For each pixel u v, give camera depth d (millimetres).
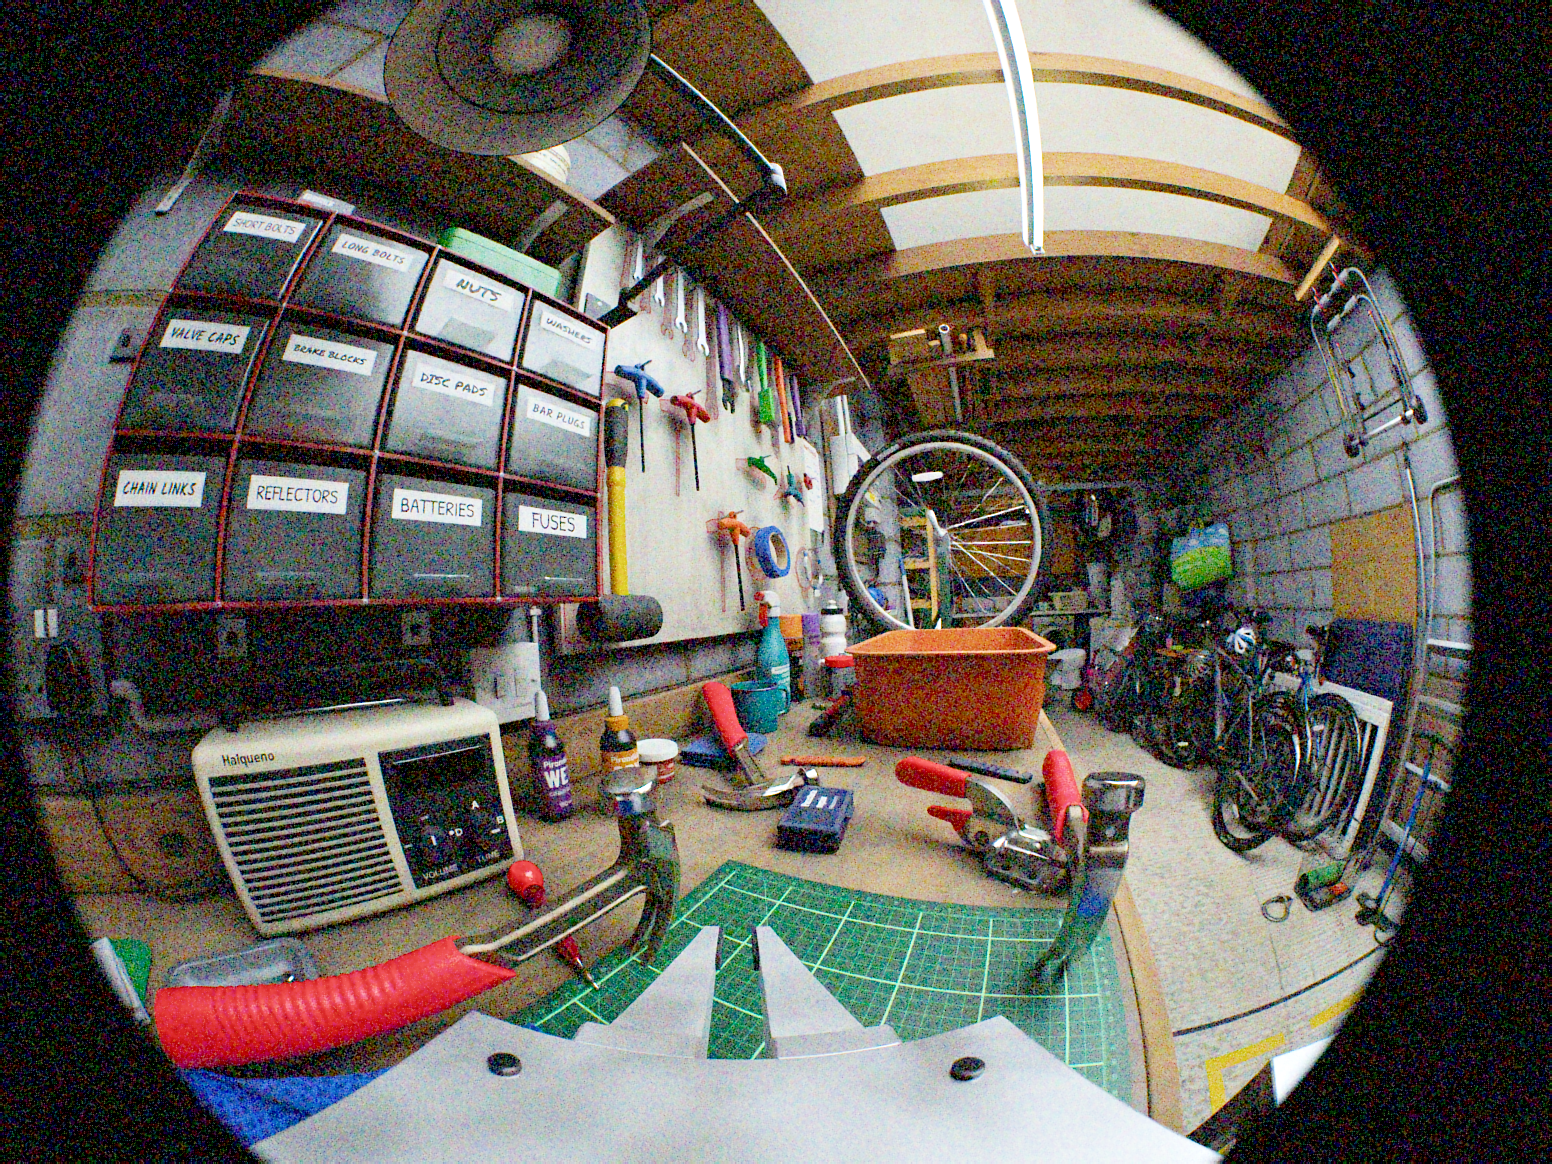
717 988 172
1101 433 2219
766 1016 78
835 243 1159
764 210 1002
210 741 105
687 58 384
